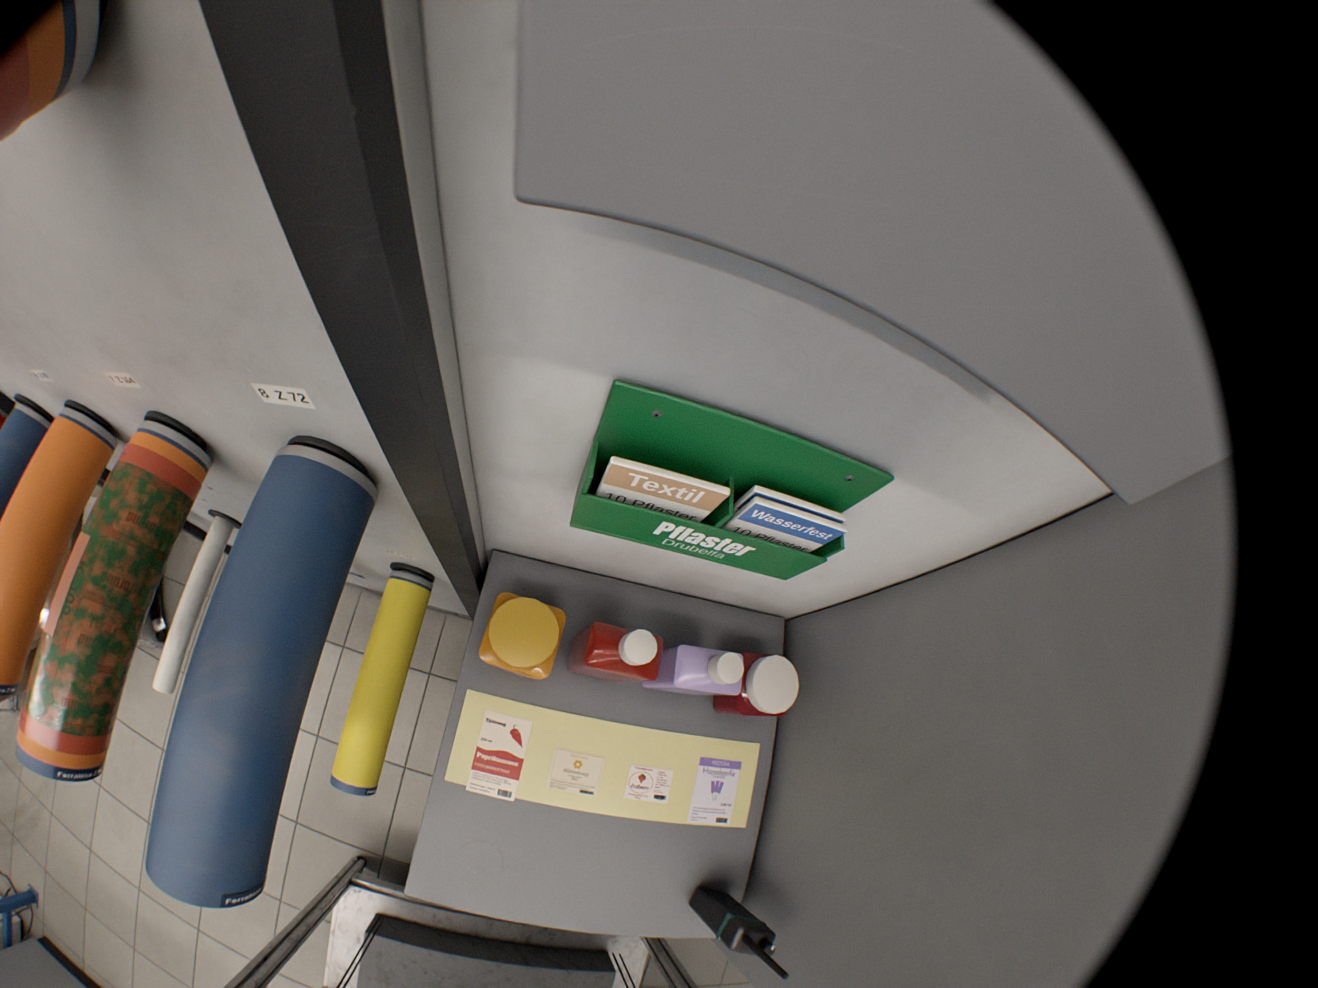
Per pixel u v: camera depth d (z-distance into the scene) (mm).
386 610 601
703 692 387
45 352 216
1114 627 98
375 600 1229
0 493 306
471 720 448
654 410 212
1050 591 152
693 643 491
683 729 452
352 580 944
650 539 297
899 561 287
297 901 870
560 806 415
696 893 368
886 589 336
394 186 96
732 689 362
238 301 161
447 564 456
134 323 180
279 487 269
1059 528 150
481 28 67
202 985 686
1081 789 90
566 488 335
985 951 96
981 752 177
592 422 247
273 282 149
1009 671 174
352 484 299
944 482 184
